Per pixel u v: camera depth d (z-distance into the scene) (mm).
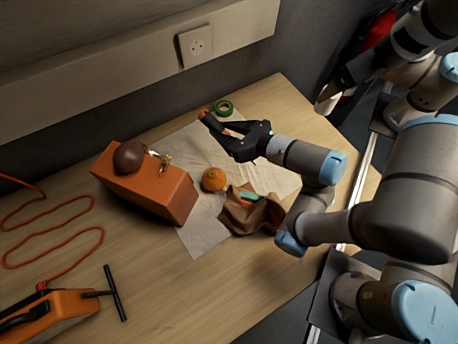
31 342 389
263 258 589
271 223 619
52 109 500
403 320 336
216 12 516
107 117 639
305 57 890
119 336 521
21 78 428
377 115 748
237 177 687
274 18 613
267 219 618
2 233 624
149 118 725
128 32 483
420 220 215
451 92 580
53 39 436
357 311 447
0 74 433
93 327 529
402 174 251
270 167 700
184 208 577
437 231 209
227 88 802
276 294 553
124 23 476
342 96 1115
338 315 492
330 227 327
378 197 257
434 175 234
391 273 396
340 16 804
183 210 576
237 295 553
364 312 425
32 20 401
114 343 515
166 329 525
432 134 261
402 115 687
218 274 574
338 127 1855
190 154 722
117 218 638
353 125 1862
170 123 776
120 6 449
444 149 246
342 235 309
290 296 551
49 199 664
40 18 404
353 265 554
